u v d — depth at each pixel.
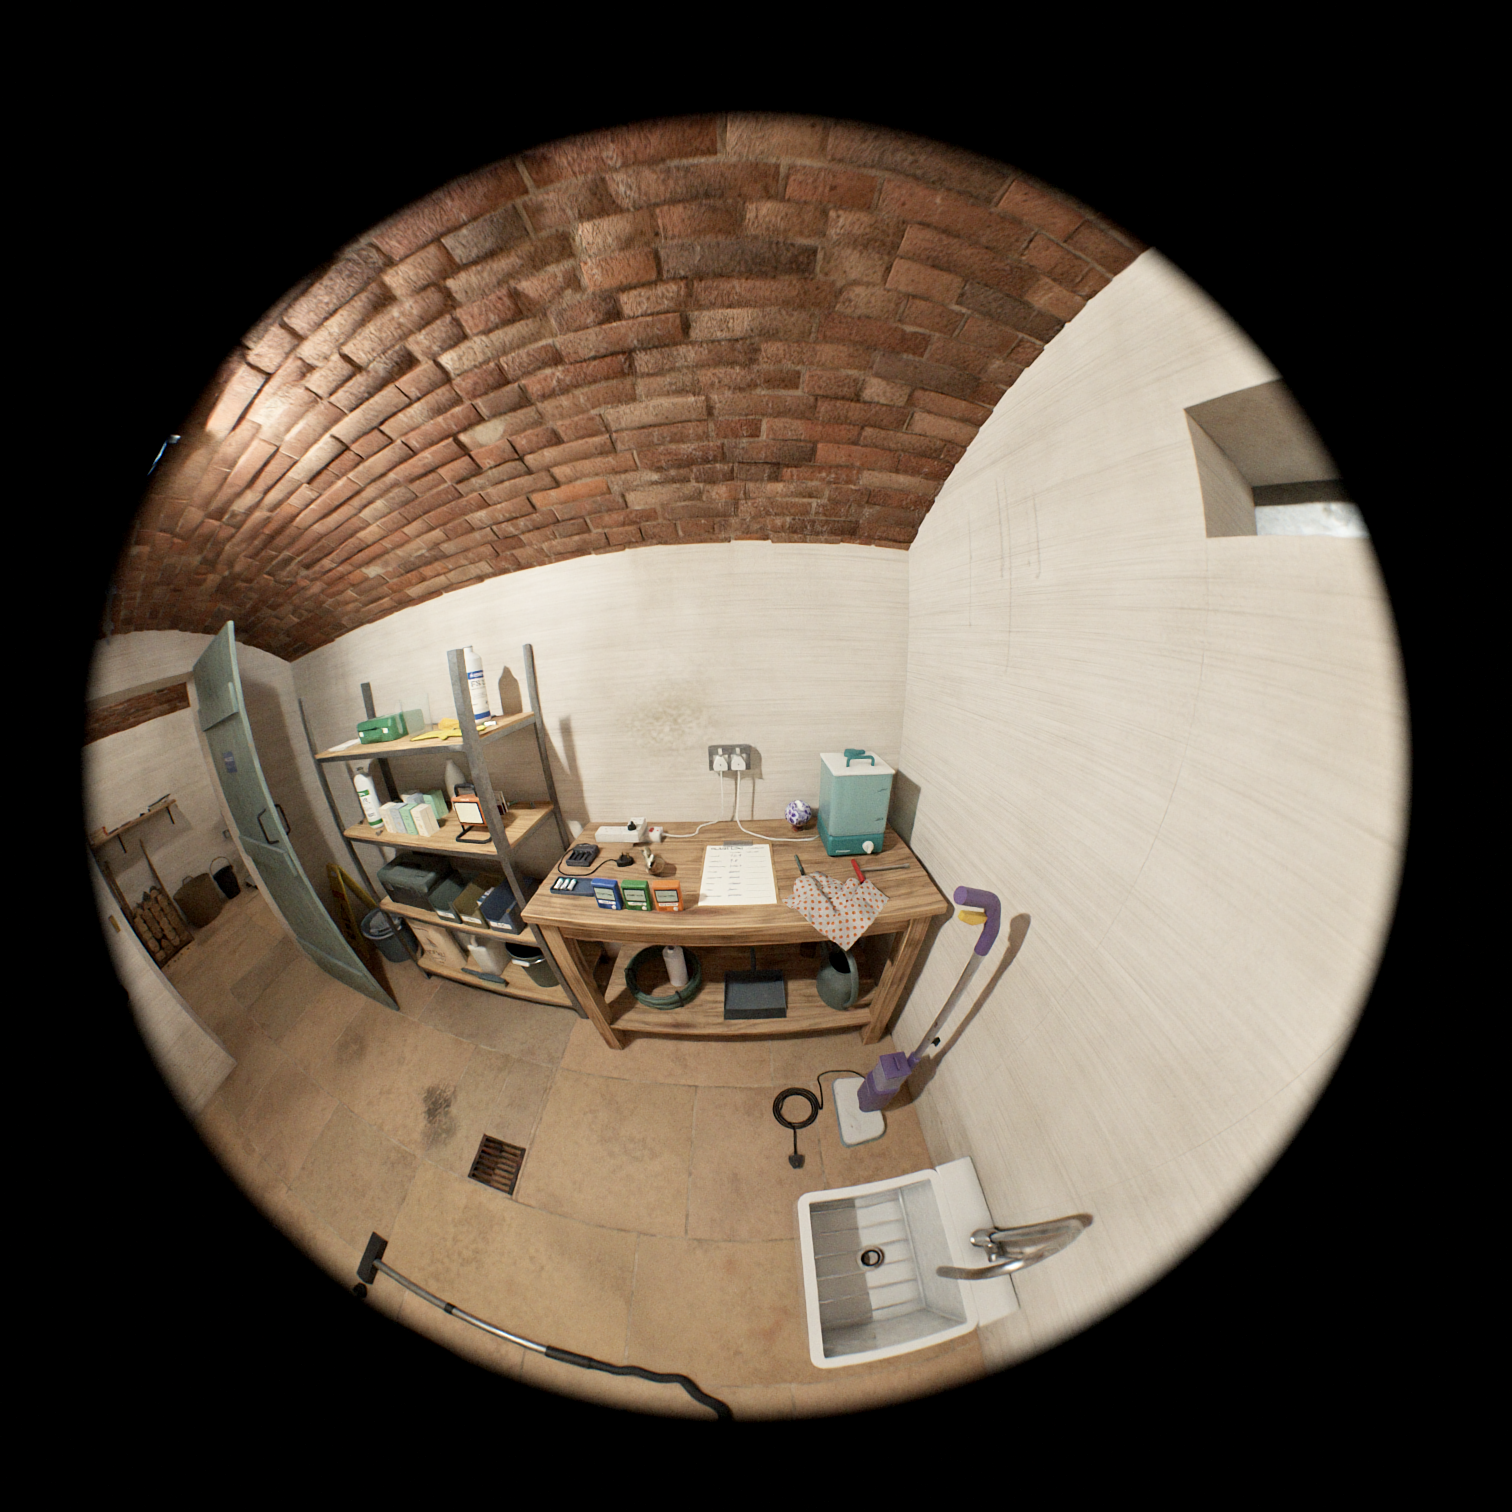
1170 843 0.264
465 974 1.258
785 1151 0.747
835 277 0.200
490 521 0.740
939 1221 0.322
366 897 1.386
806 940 0.886
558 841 1.381
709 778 1.285
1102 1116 0.214
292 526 0.355
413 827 0.976
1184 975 0.192
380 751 0.810
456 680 0.745
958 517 0.690
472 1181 0.445
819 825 1.182
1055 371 0.226
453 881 1.220
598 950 1.552
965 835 0.831
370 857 1.459
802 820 1.199
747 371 0.427
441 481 0.533
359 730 0.871
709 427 0.580
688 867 1.055
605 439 0.566
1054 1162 0.243
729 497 0.819
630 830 1.132
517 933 1.087
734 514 0.888
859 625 1.100
